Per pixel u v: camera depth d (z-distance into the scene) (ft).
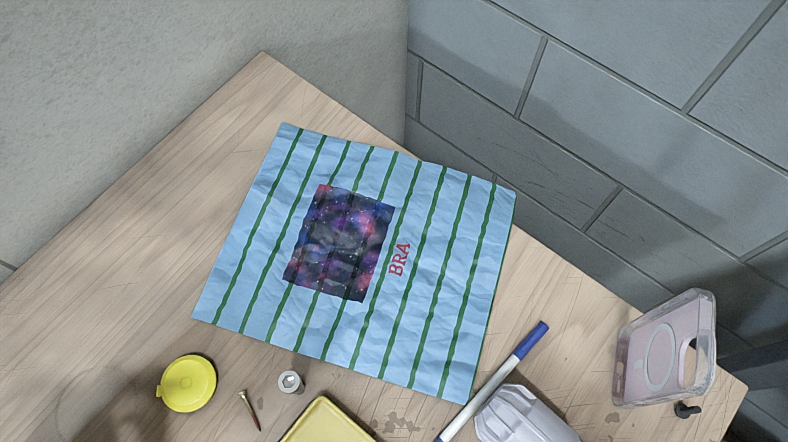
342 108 2.041
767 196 2.308
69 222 1.874
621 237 3.252
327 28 2.440
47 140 1.606
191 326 1.723
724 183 2.410
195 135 2.000
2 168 1.541
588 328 1.709
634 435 1.586
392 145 1.976
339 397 1.634
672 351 1.373
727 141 2.232
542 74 2.651
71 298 1.762
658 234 2.995
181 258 1.813
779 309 2.801
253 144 1.983
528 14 2.423
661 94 2.273
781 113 1.984
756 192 2.331
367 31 2.745
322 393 1.639
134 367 1.674
